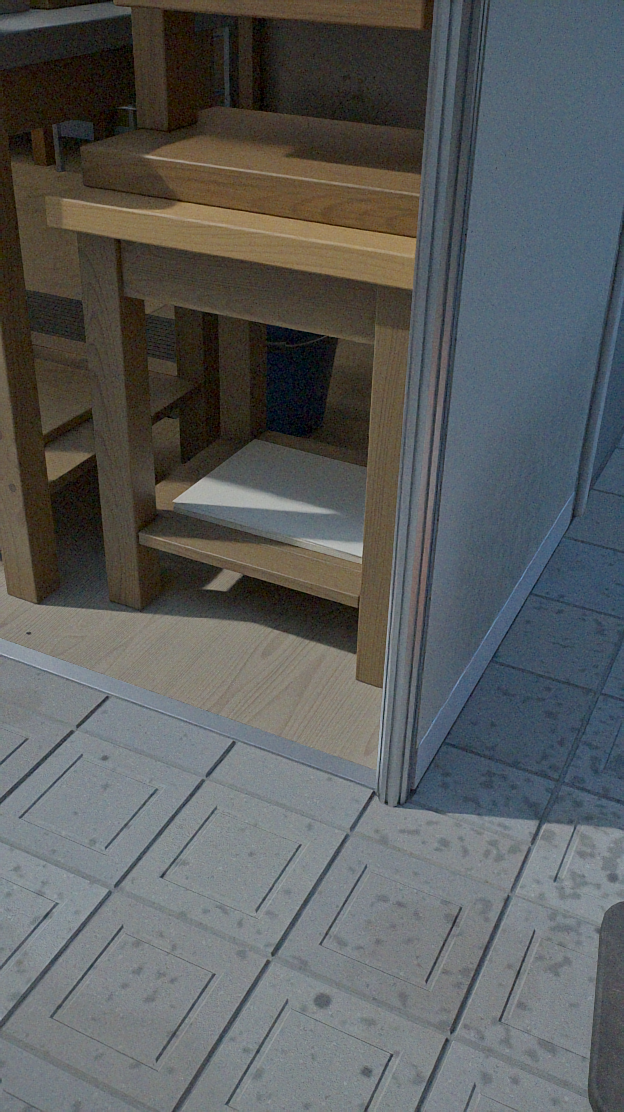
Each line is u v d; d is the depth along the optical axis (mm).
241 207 1312
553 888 1235
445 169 937
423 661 1252
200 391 1985
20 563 1656
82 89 1489
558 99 1156
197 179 1320
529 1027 1086
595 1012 1079
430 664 1279
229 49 4078
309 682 1540
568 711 1499
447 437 1102
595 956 1161
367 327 1284
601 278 1629
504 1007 1104
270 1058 1050
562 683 1557
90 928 1174
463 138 926
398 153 1379
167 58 1411
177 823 1306
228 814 1323
